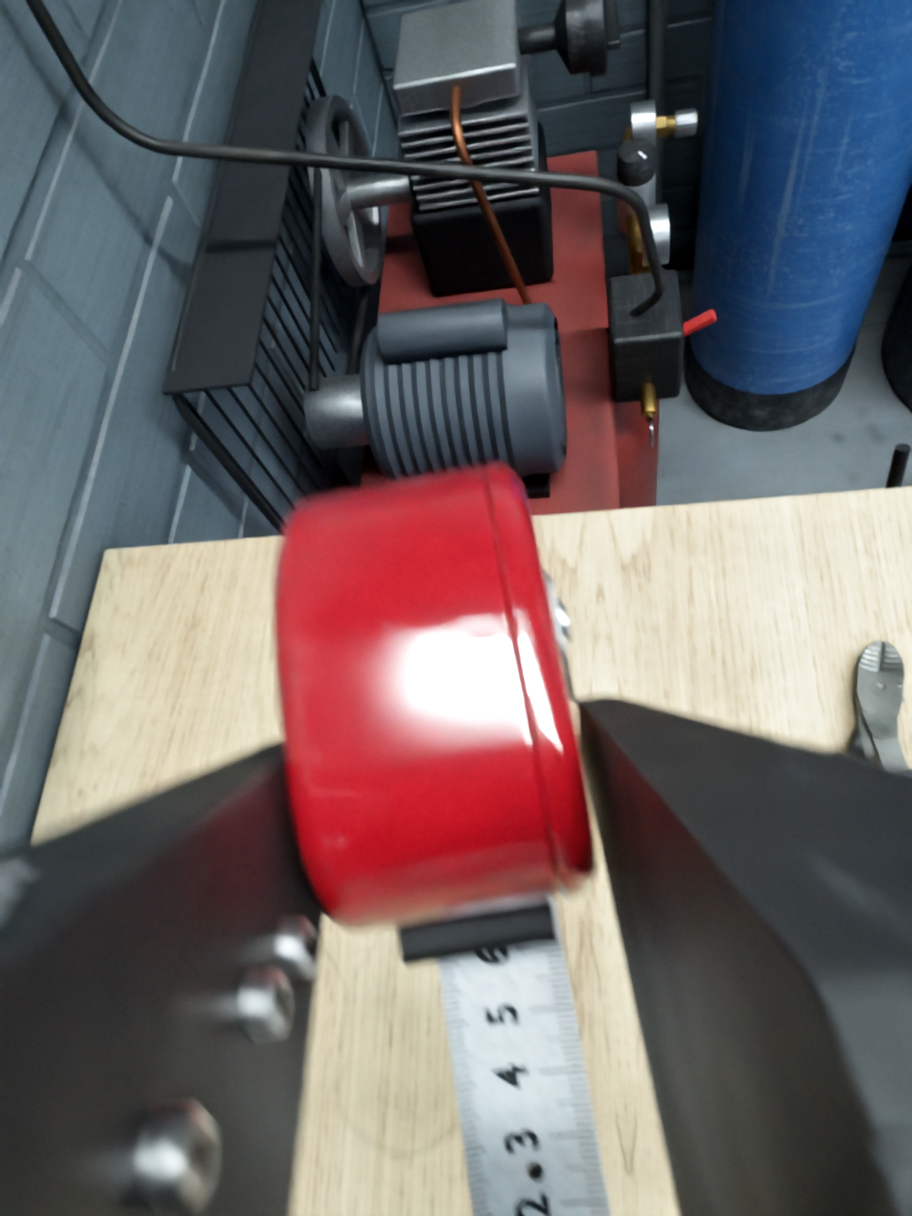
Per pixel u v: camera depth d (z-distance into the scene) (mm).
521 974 142
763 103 979
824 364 1369
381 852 93
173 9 682
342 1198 353
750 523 456
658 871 63
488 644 96
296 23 751
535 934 109
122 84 600
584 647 443
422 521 105
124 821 73
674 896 58
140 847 63
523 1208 132
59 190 522
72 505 519
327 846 93
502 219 846
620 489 953
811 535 446
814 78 923
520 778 92
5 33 481
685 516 466
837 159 1005
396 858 93
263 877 84
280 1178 78
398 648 97
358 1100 368
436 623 97
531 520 106
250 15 837
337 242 847
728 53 979
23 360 479
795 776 60
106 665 498
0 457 456
